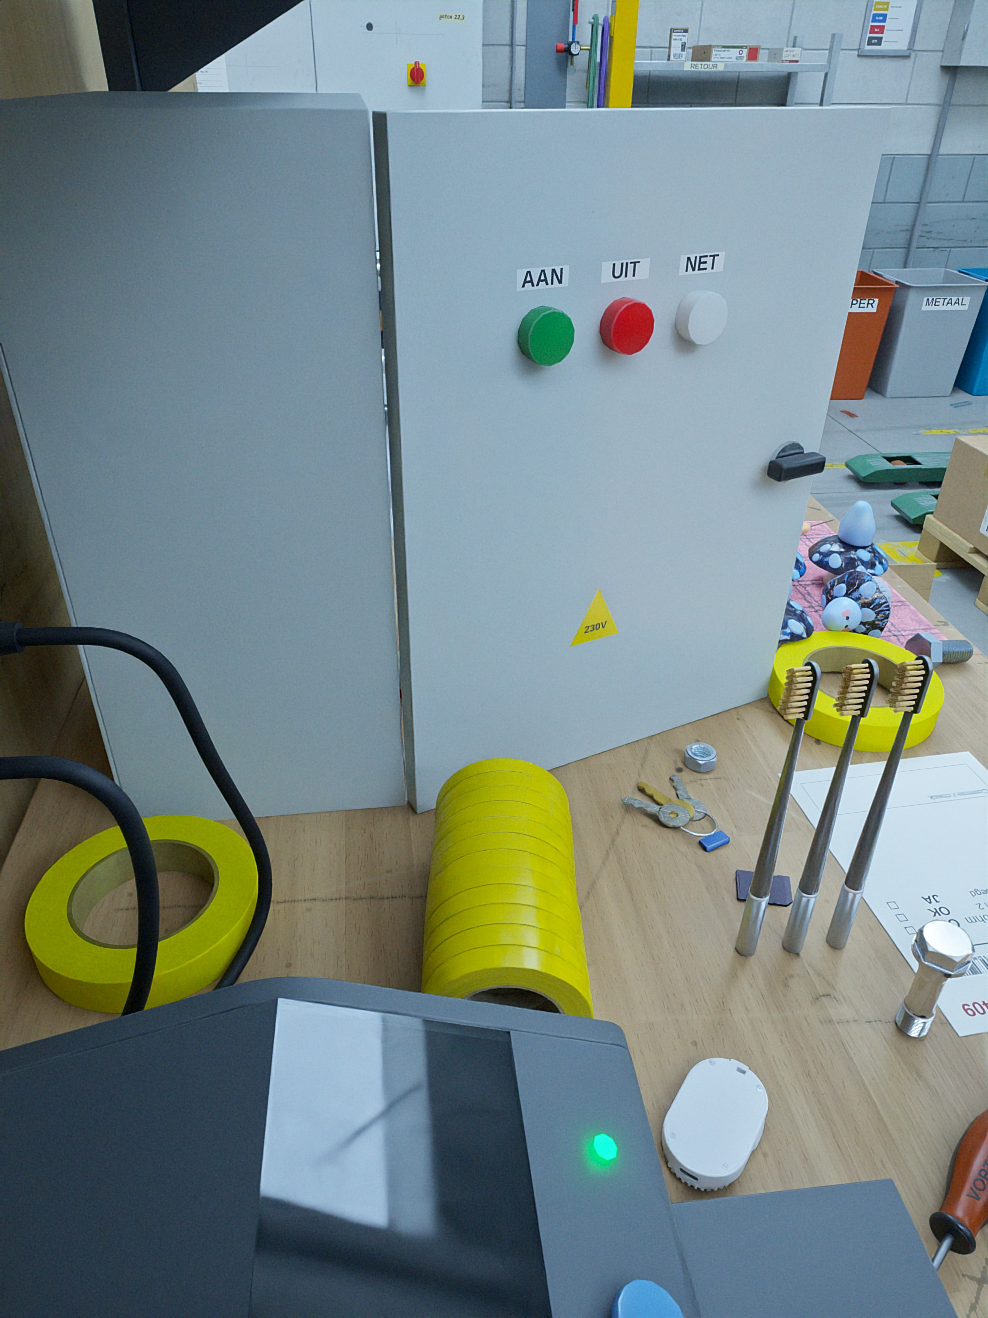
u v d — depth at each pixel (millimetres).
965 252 4521
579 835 590
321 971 499
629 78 3253
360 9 3181
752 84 4009
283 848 578
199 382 448
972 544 2708
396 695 563
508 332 465
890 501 3350
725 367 541
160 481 472
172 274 421
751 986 493
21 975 495
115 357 437
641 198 463
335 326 442
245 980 494
